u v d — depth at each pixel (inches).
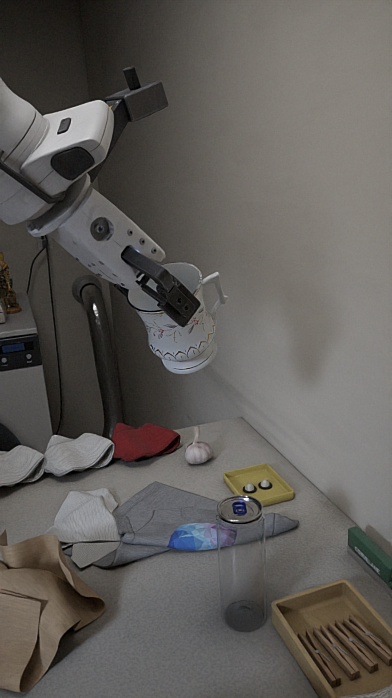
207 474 40.87
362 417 31.95
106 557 32.25
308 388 37.60
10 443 74.49
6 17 91.64
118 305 102.21
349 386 32.76
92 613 28.05
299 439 40.04
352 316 31.39
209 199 49.96
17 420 75.81
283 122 35.44
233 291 47.81
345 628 25.65
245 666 24.72
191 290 24.65
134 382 98.51
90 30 89.15
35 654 25.19
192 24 47.54
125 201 83.32
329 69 29.93
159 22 55.81
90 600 28.87
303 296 36.37
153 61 59.67
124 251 19.62
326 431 36.15
